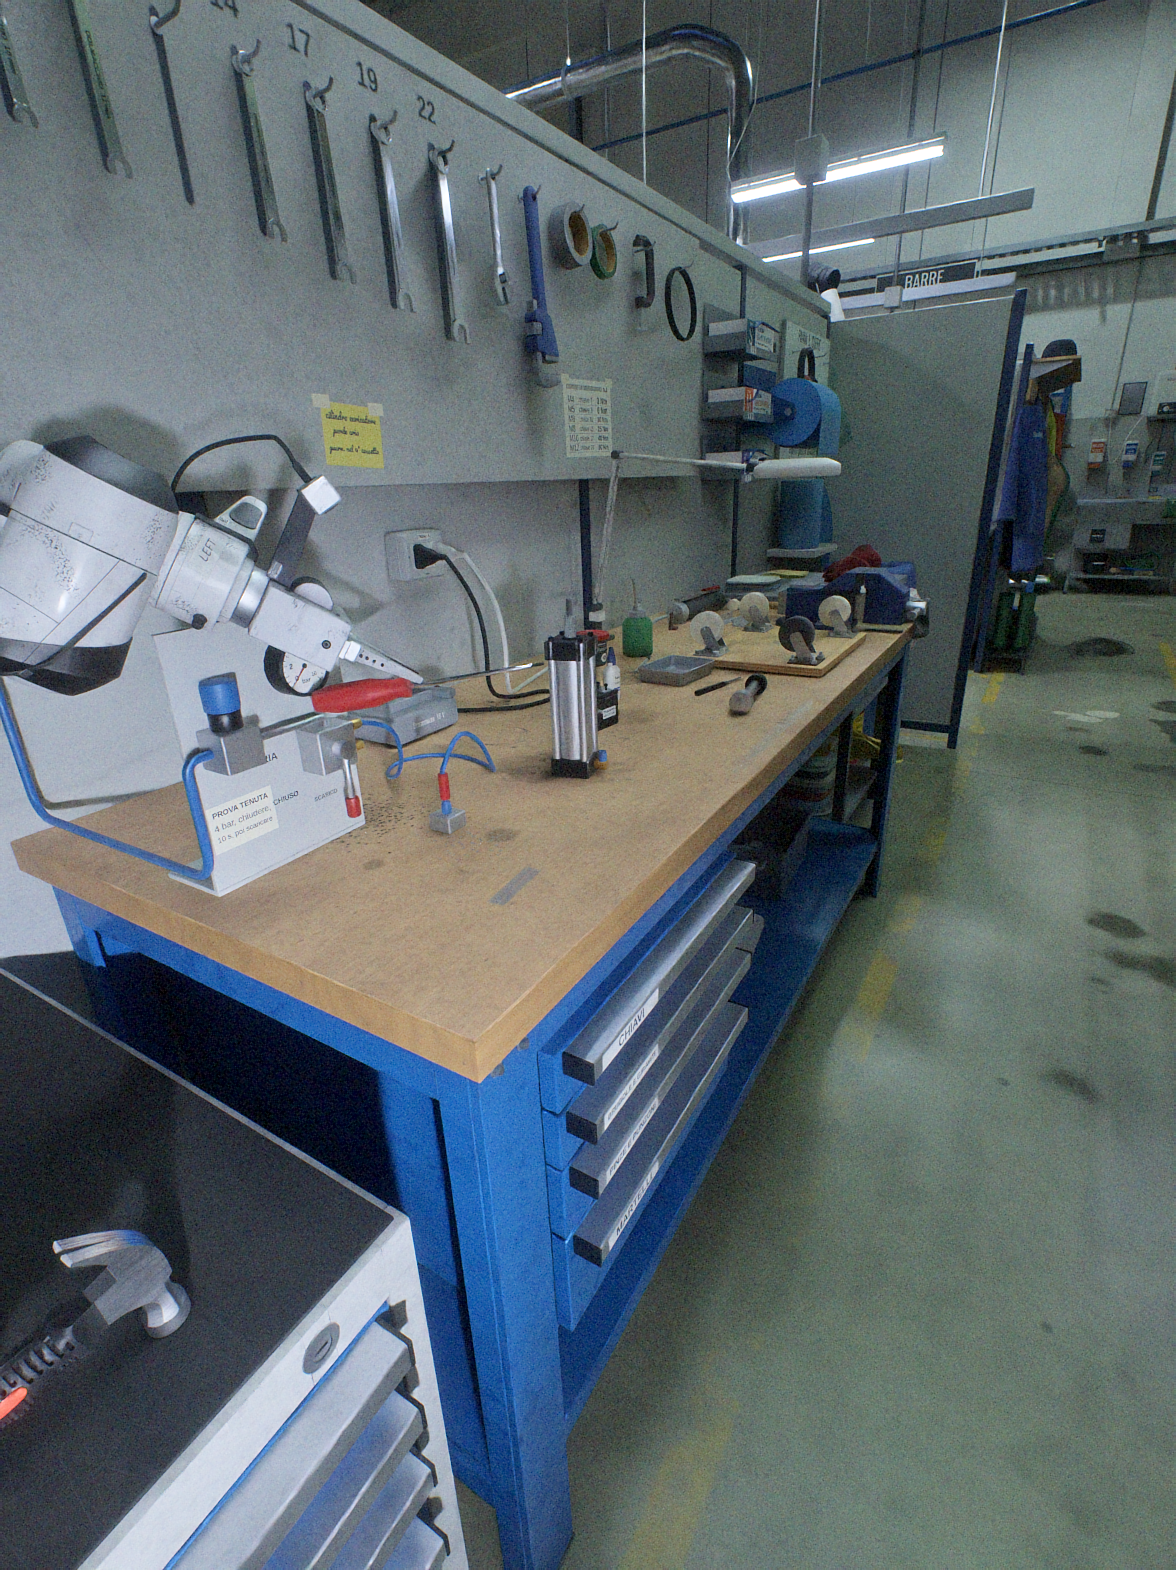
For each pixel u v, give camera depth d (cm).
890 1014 187.4
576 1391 94.6
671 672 147.6
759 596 185.1
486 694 148.4
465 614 156.5
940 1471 102.0
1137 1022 181.7
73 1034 77.7
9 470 55.1
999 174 729.3
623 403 187.0
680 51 507.9
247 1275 53.1
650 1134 93.7
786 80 791.7
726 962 109.7
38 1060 74.3
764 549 305.9
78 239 84.1
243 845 78.6
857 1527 96.9
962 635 344.5
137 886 80.0
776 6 775.8
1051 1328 118.2
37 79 78.9
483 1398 79.3
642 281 185.3
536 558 174.4
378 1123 88.8
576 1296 85.0
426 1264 94.3
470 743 120.5
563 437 167.9
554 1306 80.3
